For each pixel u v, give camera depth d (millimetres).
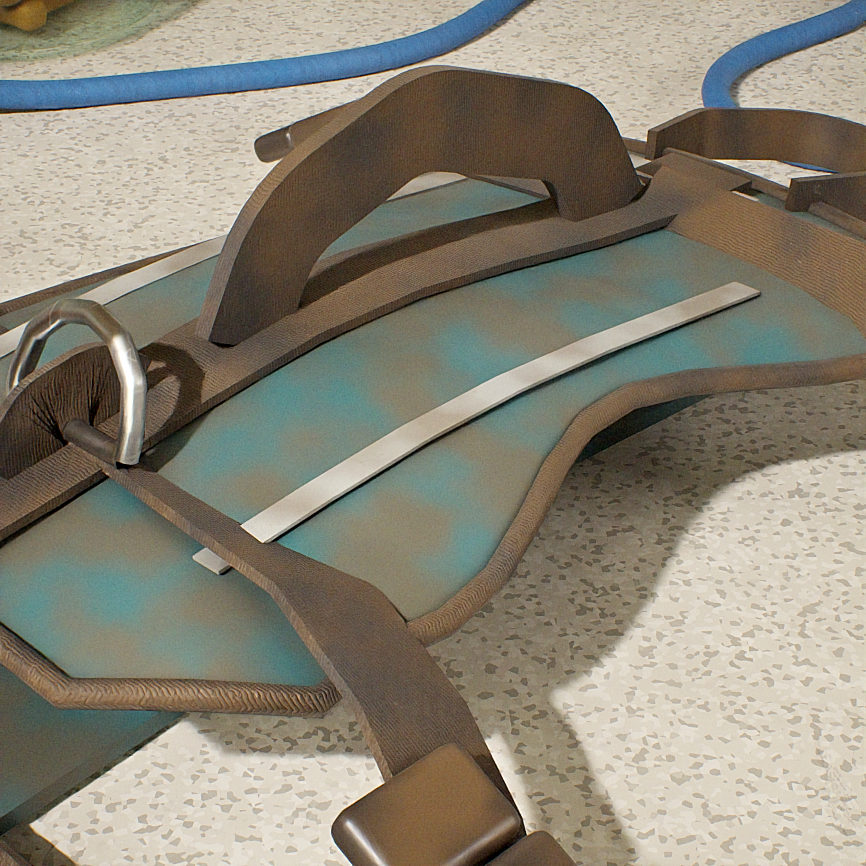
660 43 748
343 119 433
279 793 405
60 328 453
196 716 424
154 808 401
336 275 455
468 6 779
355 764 412
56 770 401
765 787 407
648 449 513
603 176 500
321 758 414
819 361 464
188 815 399
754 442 517
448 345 438
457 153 459
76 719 414
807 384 462
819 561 473
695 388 449
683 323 461
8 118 685
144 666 366
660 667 440
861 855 391
